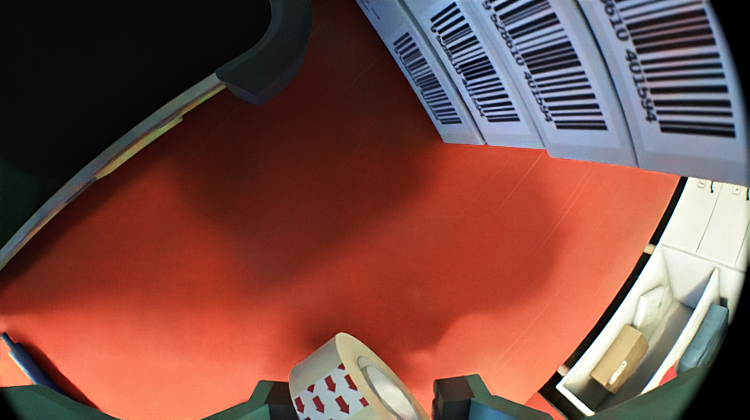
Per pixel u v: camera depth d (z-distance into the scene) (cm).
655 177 14.9
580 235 14.1
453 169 12.5
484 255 13.2
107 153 7.0
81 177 6.9
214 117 10.9
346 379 8.5
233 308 11.7
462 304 13.3
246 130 11.1
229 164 11.1
